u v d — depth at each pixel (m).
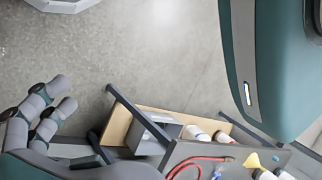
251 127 3.187
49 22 1.358
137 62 1.796
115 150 1.837
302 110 0.294
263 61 0.234
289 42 0.213
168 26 1.814
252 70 0.252
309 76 0.265
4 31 1.254
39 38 1.364
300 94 0.271
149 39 1.771
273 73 0.235
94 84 1.677
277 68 0.230
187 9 1.845
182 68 2.070
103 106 1.791
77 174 0.102
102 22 1.527
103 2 1.479
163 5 1.717
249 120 0.341
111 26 1.571
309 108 0.304
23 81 1.411
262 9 0.204
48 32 1.377
